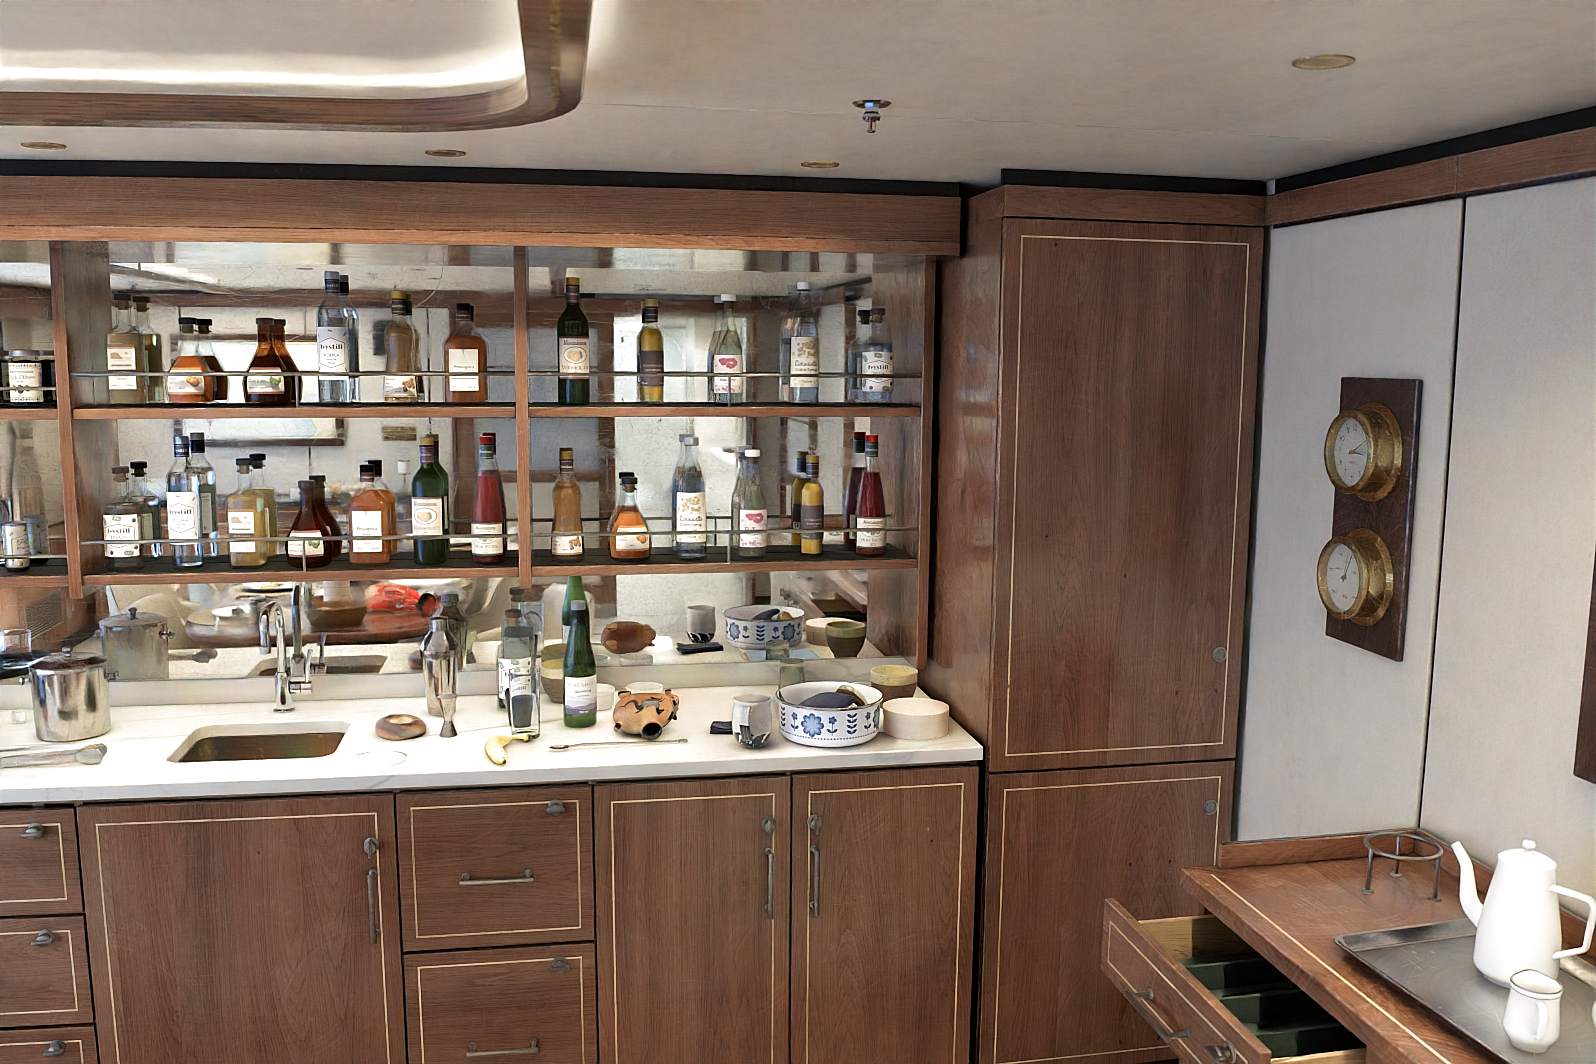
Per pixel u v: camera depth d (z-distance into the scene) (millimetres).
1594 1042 1641
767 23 1531
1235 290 2810
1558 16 1414
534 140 2390
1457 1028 1656
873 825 2824
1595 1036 1657
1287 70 1731
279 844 2595
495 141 2401
